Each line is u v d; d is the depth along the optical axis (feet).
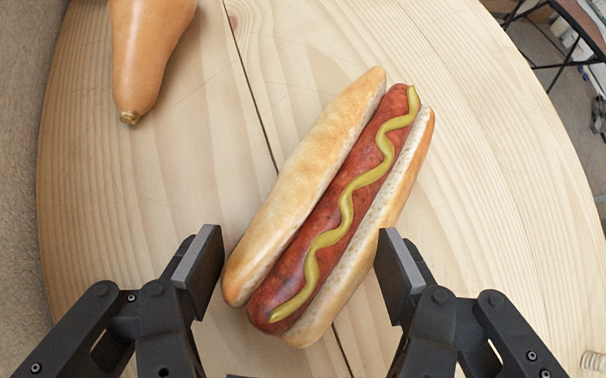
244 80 0.579
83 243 0.398
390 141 0.381
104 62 0.570
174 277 0.231
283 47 0.630
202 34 0.628
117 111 0.519
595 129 4.456
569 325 0.371
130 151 0.486
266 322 0.272
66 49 0.581
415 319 0.173
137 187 0.460
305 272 0.292
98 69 0.560
